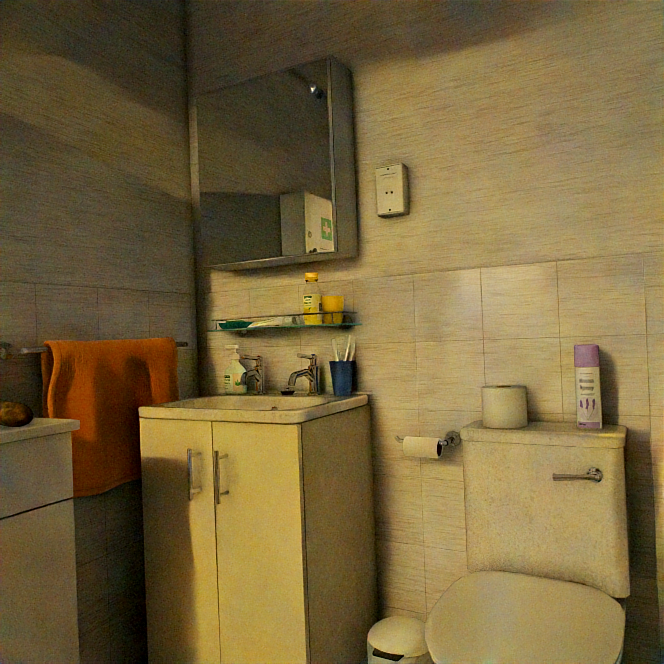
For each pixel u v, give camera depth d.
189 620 1.593
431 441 1.592
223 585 1.534
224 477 1.528
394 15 1.734
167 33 2.048
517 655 1.012
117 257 1.817
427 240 1.692
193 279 2.116
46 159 1.615
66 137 1.673
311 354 1.816
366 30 1.778
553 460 1.348
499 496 1.408
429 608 1.697
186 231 2.093
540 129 1.538
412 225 1.714
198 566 1.575
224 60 2.044
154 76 1.985
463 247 1.641
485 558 1.426
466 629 1.107
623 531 1.289
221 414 1.513
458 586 1.303
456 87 1.646
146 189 1.934
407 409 1.723
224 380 2.055
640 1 1.423
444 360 1.667
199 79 2.100
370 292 1.777
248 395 1.886
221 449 1.532
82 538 1.664
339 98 1.728
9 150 1.521
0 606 1.143
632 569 1.441
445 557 1.672
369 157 1.778
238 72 2.015
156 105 1.988
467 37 1.629
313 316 1.767
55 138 1.642
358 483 1.692
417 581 1.714
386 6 1.746
